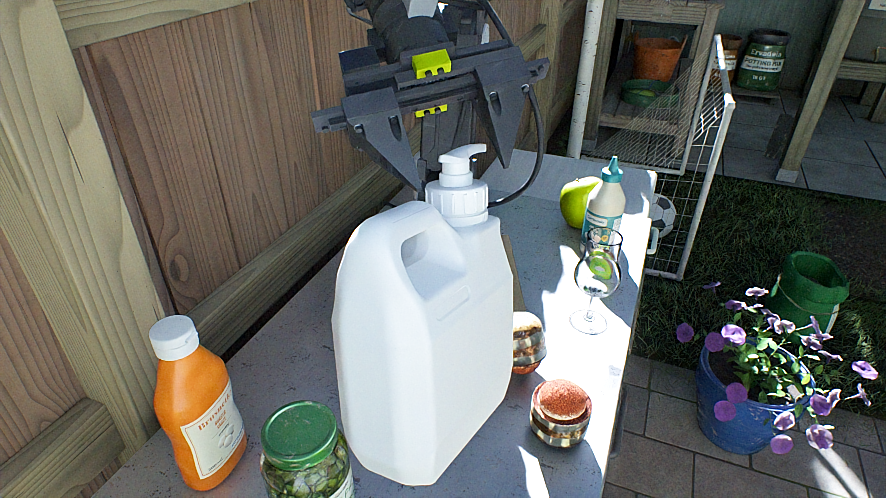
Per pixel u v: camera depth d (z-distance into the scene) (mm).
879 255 2558
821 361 1968
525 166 1591
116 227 628
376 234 345
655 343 2033
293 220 1107
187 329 531
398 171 436
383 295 347
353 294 358
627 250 1018
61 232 569
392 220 356
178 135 796
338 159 1217
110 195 612
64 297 622
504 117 450
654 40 4064
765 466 1630
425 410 368
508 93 451
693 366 1961
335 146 1194
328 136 1160
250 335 1057
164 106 763
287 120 1021
